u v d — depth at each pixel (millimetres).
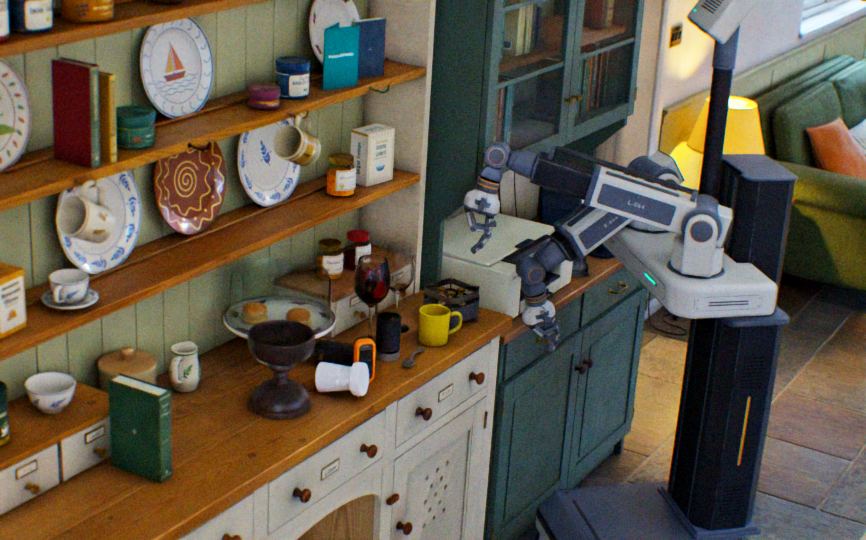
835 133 6489
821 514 4649
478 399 3789
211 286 3424
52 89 2720
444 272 4049
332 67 3383
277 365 3158
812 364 5803
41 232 2887
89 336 3088
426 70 3676
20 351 2649
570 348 4313
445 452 3712
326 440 3119
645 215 3561
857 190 6132
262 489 2990
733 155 3837
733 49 3592
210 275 3411
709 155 3690
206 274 3397
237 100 3230
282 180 3513
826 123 6712
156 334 3286
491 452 4059
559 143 4189
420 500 3654
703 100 6169
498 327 3731
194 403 3208
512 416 4081
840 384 5630
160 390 2823
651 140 5749
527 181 4780
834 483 4856
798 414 5355
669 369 5689
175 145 2898
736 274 3601
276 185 3497
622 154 5825
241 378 3344
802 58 7344
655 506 4140
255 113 3158
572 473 4579
